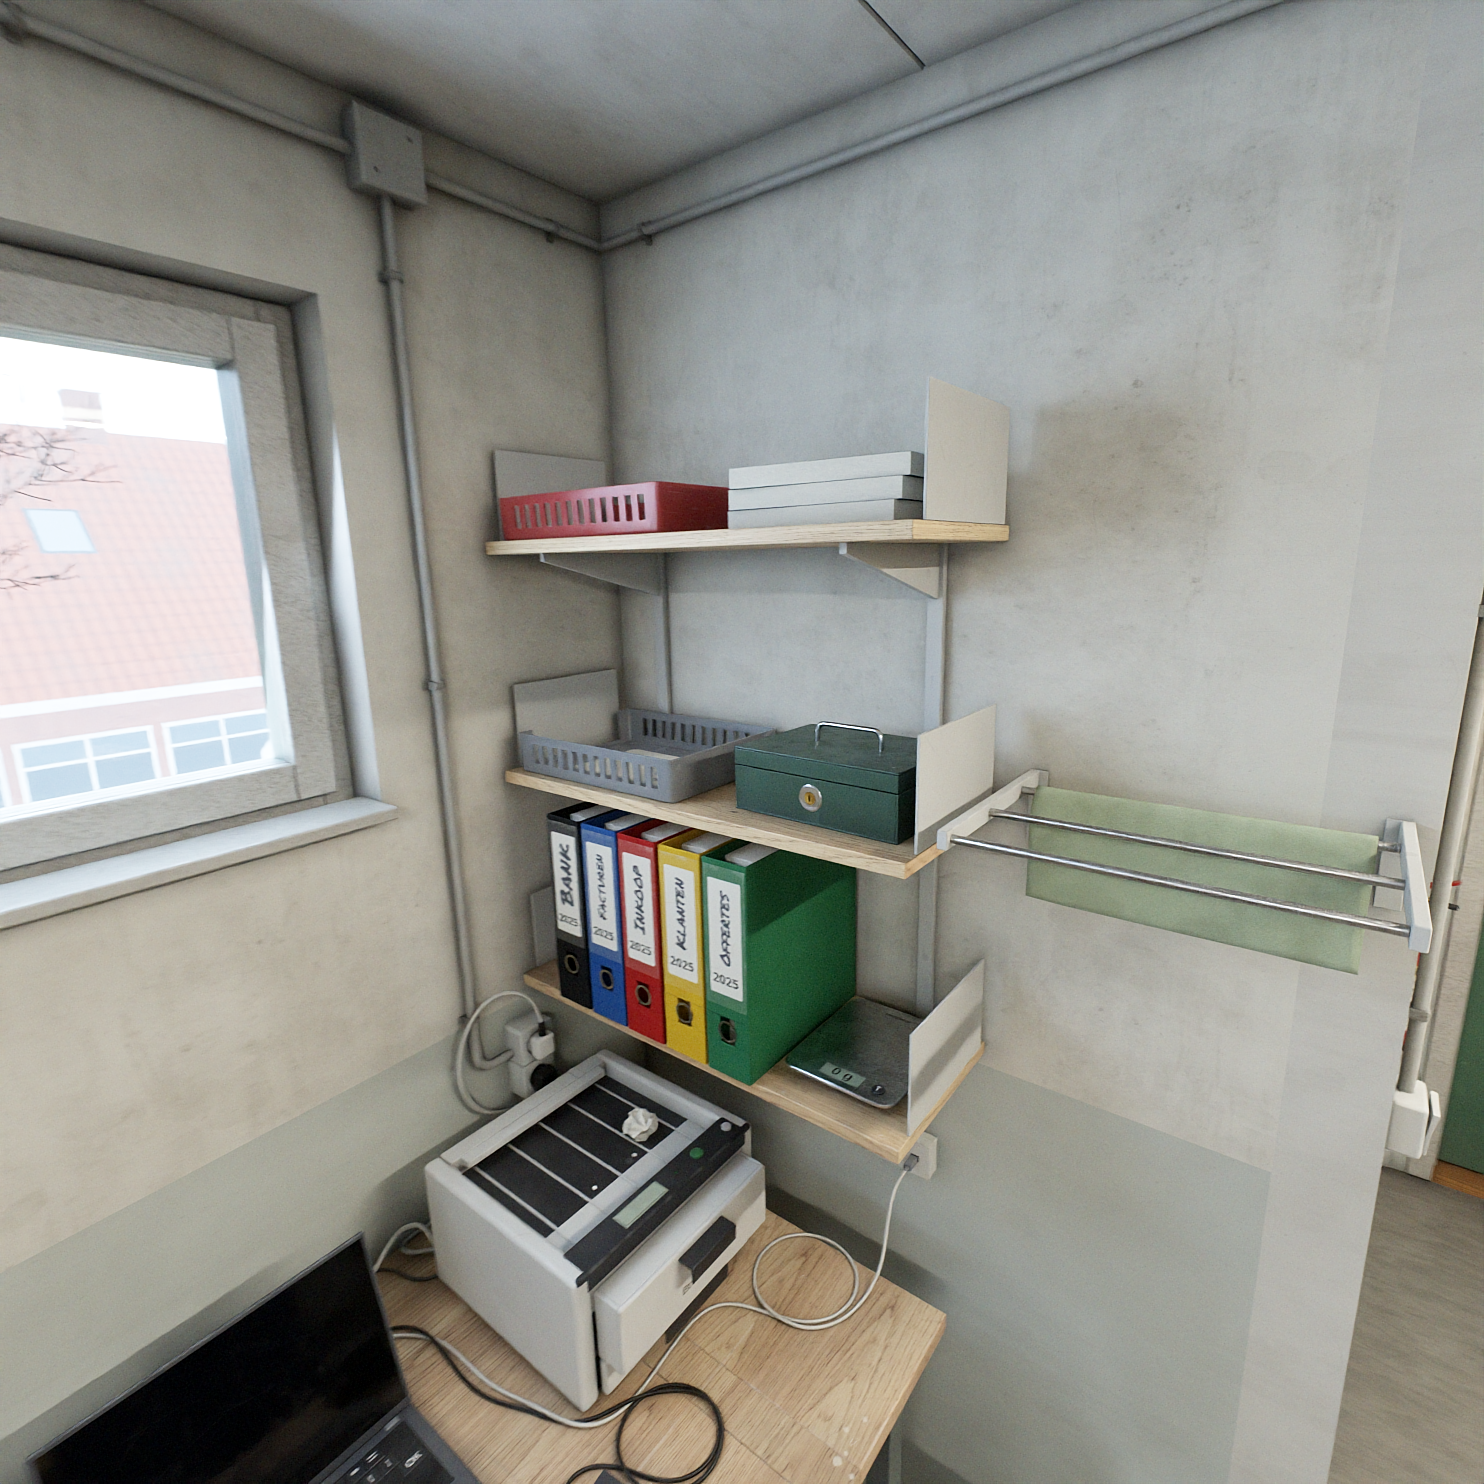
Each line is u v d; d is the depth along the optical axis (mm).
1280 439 841
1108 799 942
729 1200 1130
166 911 961
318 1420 934
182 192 894
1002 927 1137
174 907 967
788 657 1280
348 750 1191
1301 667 866
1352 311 788
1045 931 1099
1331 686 853
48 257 867
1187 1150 1035
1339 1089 917
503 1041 1390
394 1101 1234
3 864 878
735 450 1270
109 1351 966
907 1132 981
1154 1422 1132
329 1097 1150
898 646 1157
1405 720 820
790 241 1145
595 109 1064
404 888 1207
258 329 1015
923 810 901
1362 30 747
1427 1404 1700
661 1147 1228
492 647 1282
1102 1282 1142
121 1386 980
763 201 1160
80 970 900
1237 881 859
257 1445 887
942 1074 1046
